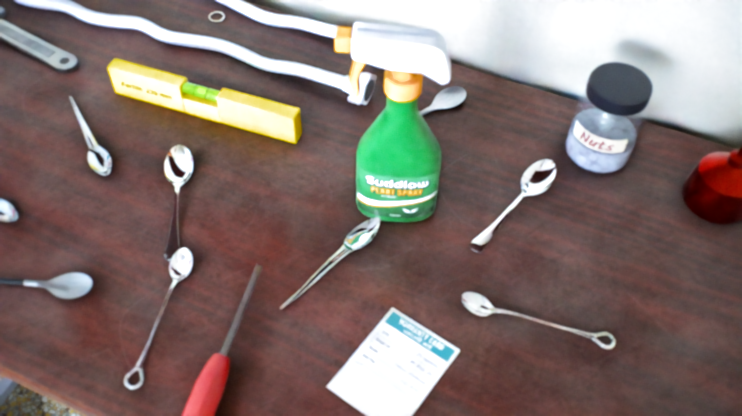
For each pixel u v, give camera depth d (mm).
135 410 668
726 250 778
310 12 1013
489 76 931
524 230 790
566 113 894
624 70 789
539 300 739
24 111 887
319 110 893
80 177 827
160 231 785
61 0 988
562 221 798
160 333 714
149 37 968
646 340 714
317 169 838
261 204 807
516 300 739
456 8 910
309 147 857
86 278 742
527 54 916
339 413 668
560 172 839
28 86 912
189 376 688
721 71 826
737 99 842
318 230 788
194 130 871
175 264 755
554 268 762
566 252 774
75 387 680
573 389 684
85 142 859
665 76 859
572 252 774
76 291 737
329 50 957
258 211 802
